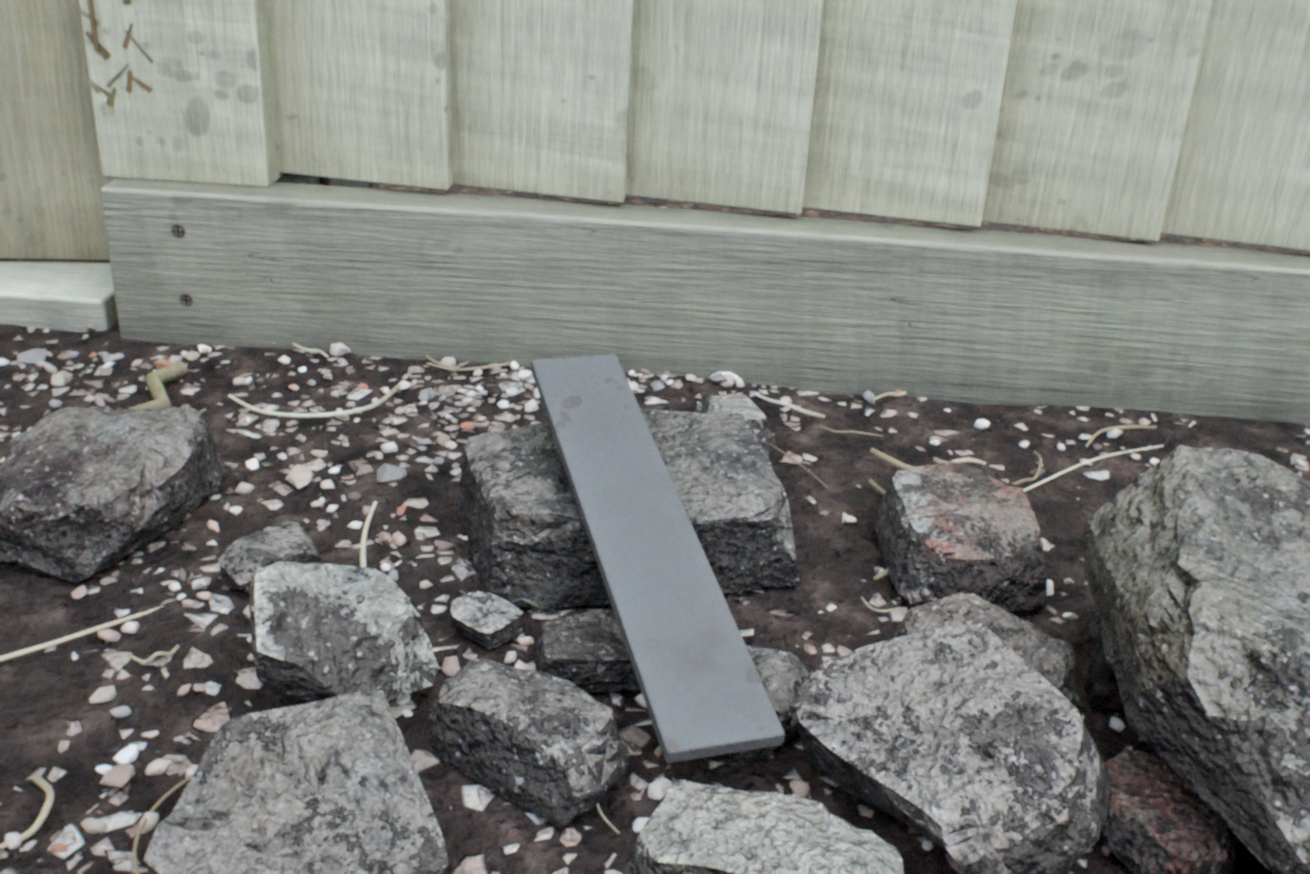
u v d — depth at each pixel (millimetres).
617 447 521
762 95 673
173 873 330
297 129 707
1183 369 700
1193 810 390
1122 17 646
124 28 672
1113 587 431
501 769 405
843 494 603
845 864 347
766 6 653
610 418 538
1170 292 680
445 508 577
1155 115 663
